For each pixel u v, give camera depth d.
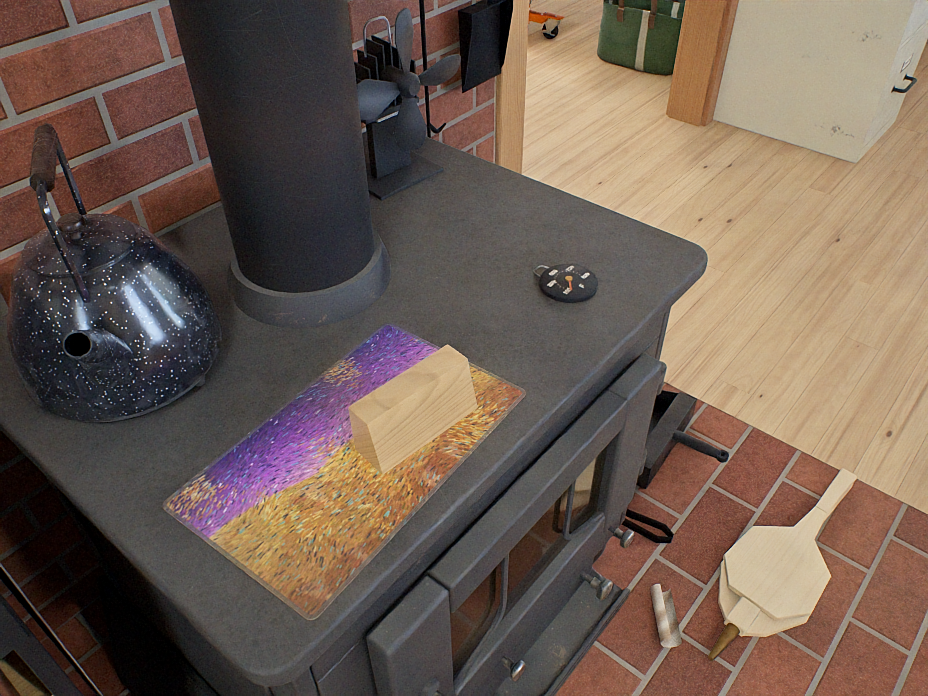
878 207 2.258
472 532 0.744
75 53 0.922
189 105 1.069
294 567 0.599
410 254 0.910
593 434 0.835
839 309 1.916
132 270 0.664
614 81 2.931
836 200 2.289
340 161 0.731
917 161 2.454
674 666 1.252
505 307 0.835
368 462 0.676
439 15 1.379
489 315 0.825
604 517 1.025
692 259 0.896
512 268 0.887
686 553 1.408
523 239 0.930
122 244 0.669
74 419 0.705
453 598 0.715
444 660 0.771
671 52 2.889
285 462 0.677
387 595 0.680
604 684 1.232
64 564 1.260
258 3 0.607
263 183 0.715
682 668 1.250
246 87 0.652
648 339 0.943
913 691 1.218
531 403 0.729
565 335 0.800
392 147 1.019
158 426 0.713
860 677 1.235
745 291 1.973
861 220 2.208
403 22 0.880
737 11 2.434
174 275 0.705
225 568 0.602
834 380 1.732
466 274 0.880
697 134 2.607
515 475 0.795
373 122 0.978
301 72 0.655
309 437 0.698
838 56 2.311
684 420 1.580
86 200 1.013
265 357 0.781
